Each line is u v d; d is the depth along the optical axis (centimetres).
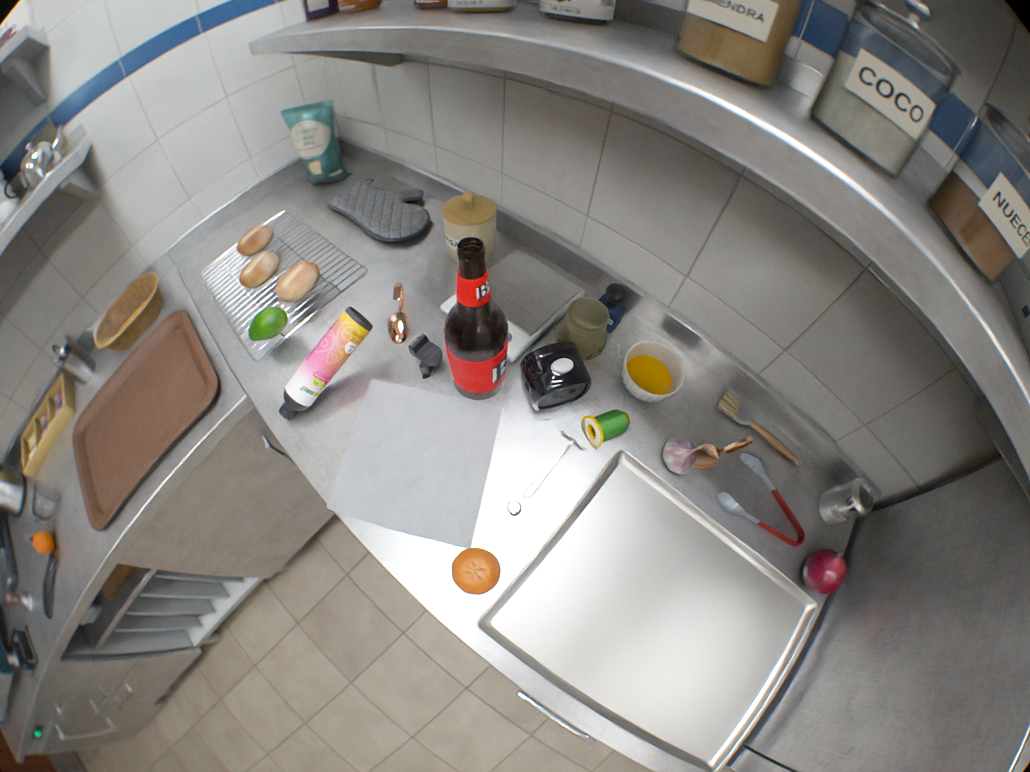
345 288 65.1
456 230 63.2
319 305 65.9
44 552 32.4
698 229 47.1
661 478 52.0
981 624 12.4
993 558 15.7
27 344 39.1
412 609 117.8
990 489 21.1
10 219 16.5
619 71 16.0
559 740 96.9
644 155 44.1
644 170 46.0
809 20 15.7
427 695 103.5
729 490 53.1
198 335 62.2
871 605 33.9
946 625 18.0
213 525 66.8
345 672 104.5
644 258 58.2
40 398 46.9
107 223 48.3
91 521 40.2
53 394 50.0
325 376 52.9
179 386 56.4
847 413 46.1
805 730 27.1
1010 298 11.5
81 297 51.0
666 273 57.2
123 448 49.5
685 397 60.2
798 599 44.2
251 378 58.3
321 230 76.1
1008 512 16.0
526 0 32.0
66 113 20.9
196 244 74.3
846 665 30.2
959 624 15.9
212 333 62.5
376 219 73.7
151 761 59.1
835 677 30.3
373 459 53.1
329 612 114.3
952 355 25.9
